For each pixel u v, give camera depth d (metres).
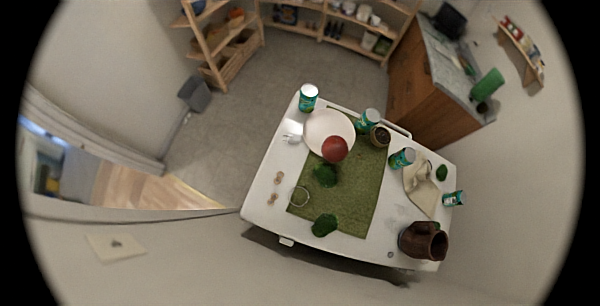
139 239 0.209
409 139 0.657
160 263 0.193
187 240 0.346
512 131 0.463
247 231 0.739
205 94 1.448
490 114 0.667
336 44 1.984
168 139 1.374
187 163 1.377
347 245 0.515
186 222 0.456
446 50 0.872
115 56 0.501
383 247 0.517
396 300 0.366
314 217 0.534
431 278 0.687
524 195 0.305
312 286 0.392
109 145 0.646
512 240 0.292
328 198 0.555
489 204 0.557
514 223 0.322
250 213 0.525
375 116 0.537
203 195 1.307
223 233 0.552
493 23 0.461
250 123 1.538
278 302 0.261
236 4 1.337
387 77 1.880
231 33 1.263
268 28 2.010
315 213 0.538
